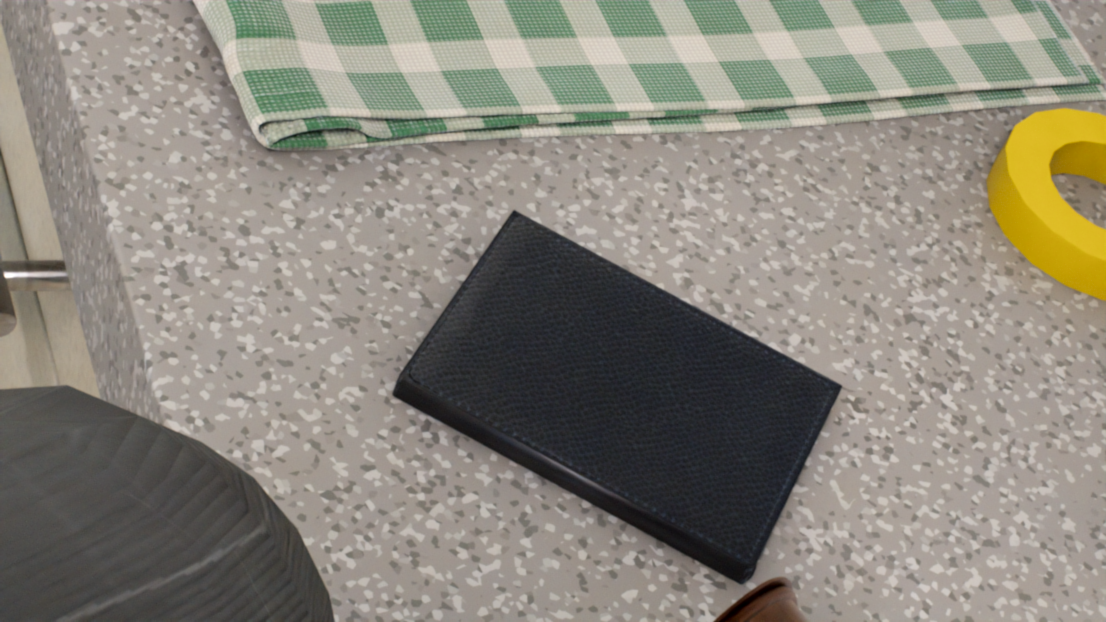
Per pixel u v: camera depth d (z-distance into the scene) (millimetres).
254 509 107
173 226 691
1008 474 724
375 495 650
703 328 716
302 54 737
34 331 914
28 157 916
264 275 689
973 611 685
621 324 707
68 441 104
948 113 826
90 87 717
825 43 821
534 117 755
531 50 775
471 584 641
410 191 727
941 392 738
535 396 679
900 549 692
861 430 718
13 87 932
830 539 687
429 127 739
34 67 748
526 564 650
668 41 798
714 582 665
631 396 690
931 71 826
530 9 788
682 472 677
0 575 96
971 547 701
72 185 715
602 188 753
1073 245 778
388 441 663
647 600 654
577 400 683
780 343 732
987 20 856
